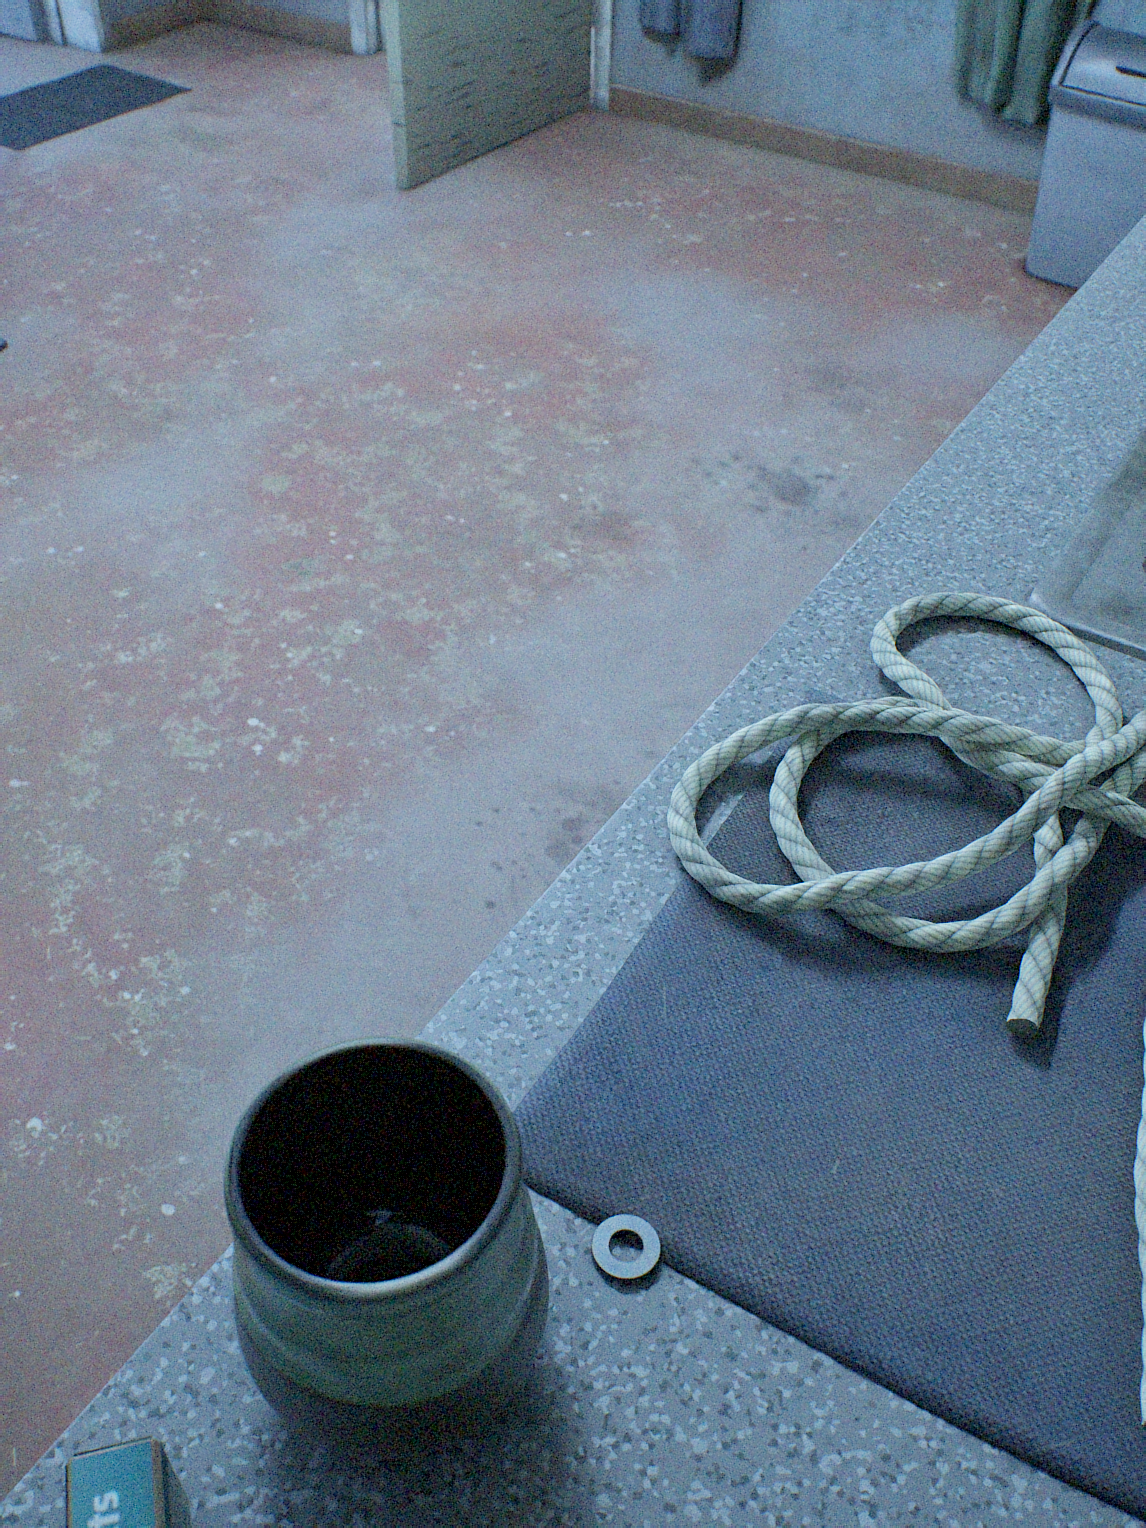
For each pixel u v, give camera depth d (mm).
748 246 3140
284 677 2013
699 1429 384
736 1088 465
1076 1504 371
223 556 2229
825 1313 408
